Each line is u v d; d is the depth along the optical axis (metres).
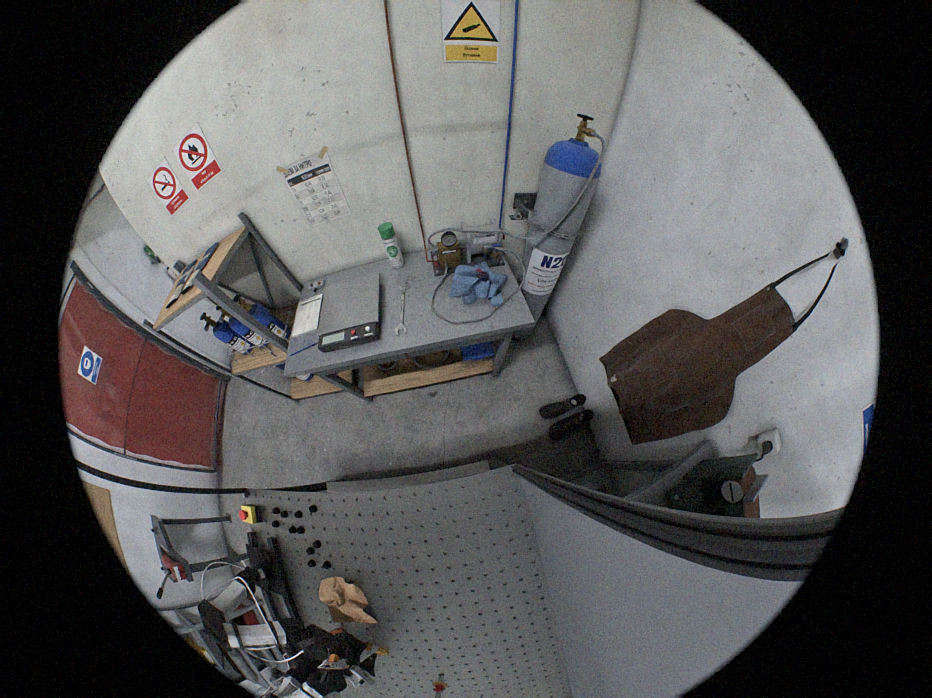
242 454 1.184
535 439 1.334
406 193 0.745
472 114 0.513
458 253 0.882
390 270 0.964
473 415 1.420
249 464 1.154
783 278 0.171
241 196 0.467
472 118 0.526
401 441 1.336
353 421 1.391
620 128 0.517
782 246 0.160
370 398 1.422
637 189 0.600
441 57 0.315
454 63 0.339
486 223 0.968
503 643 0.292
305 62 0.195
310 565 0.393
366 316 0.780
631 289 0.816
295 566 0.387
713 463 0.353
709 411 0.475
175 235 0.374
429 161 0.648
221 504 0.915
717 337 0.428
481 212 0.907
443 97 0.443
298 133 0.395
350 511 0.518
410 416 1.417
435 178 0.717
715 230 0.362
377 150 0.559
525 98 0.467
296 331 0.802
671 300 0.616
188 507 0.565
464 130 0.563
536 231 0.860
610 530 0.155
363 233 0.852
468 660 0.250
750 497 0.170
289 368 0.732
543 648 0.263
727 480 0.258
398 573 0.430
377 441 1.331
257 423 1.329
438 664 0.235
